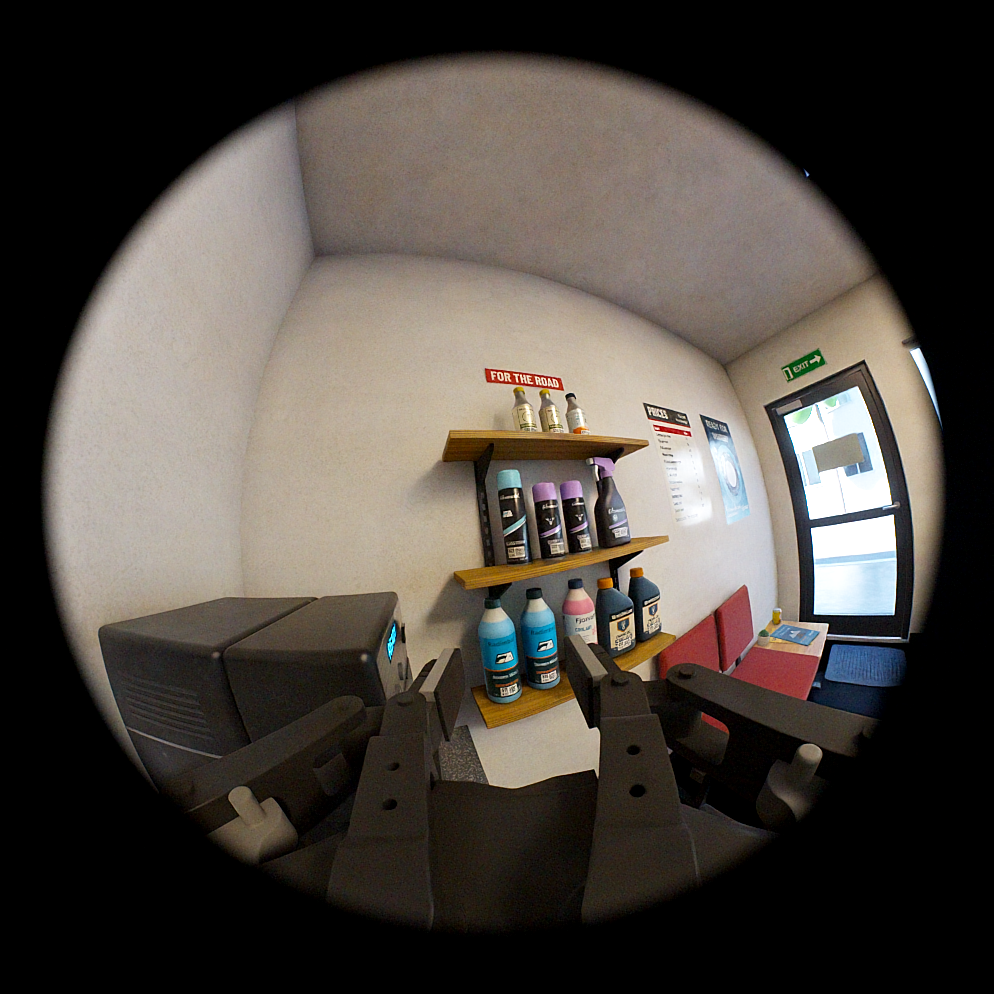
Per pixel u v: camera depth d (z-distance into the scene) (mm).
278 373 549
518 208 628
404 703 53
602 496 661
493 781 482
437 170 436
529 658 516
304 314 602
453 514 634
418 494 617
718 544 999
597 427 853
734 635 824
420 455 638
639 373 1041
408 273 763
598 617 618
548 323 912
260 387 524
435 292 776
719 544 1003
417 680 74
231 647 132
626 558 684
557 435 575
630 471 862
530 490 714
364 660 167
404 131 263
